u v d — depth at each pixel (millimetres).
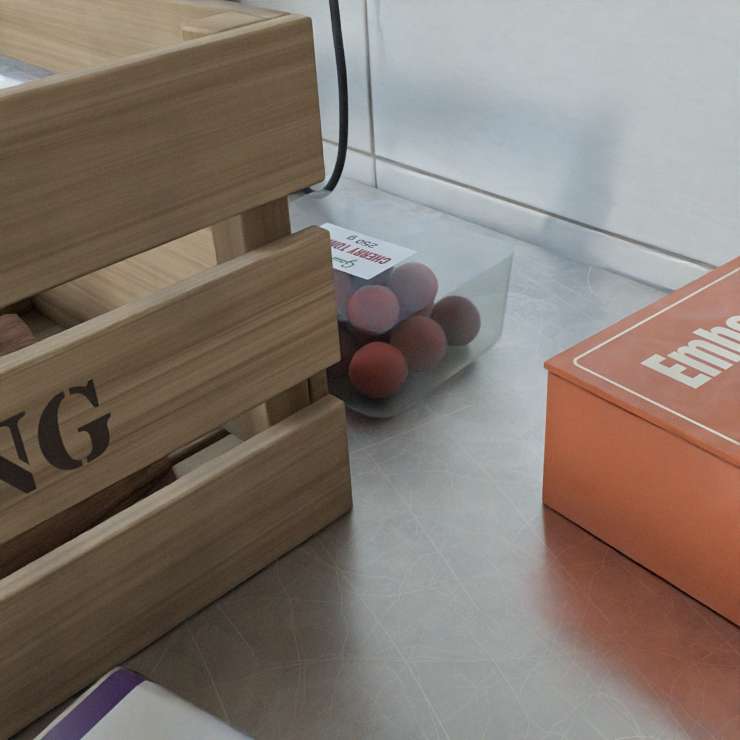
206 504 333
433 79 626
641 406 328
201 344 307
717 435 313
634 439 336
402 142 671
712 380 339
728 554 322
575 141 562
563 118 562
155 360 296
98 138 257
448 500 395
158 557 326
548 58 553
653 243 550
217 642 337
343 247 478
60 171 253
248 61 282
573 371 349
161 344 296
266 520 358
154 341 293
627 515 353
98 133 257
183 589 340
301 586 358
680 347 359
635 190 545
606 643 328
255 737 304
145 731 240
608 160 550
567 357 357
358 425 442
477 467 412
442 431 435
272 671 325
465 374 474
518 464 412
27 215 251
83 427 285
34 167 247
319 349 346
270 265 316
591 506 367
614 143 543
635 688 312
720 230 515
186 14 323
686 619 335
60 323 515
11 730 307
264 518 357
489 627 337
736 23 464
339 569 365
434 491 400
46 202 253
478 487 401
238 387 325
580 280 550
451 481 405
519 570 359
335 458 374
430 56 620
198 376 310
